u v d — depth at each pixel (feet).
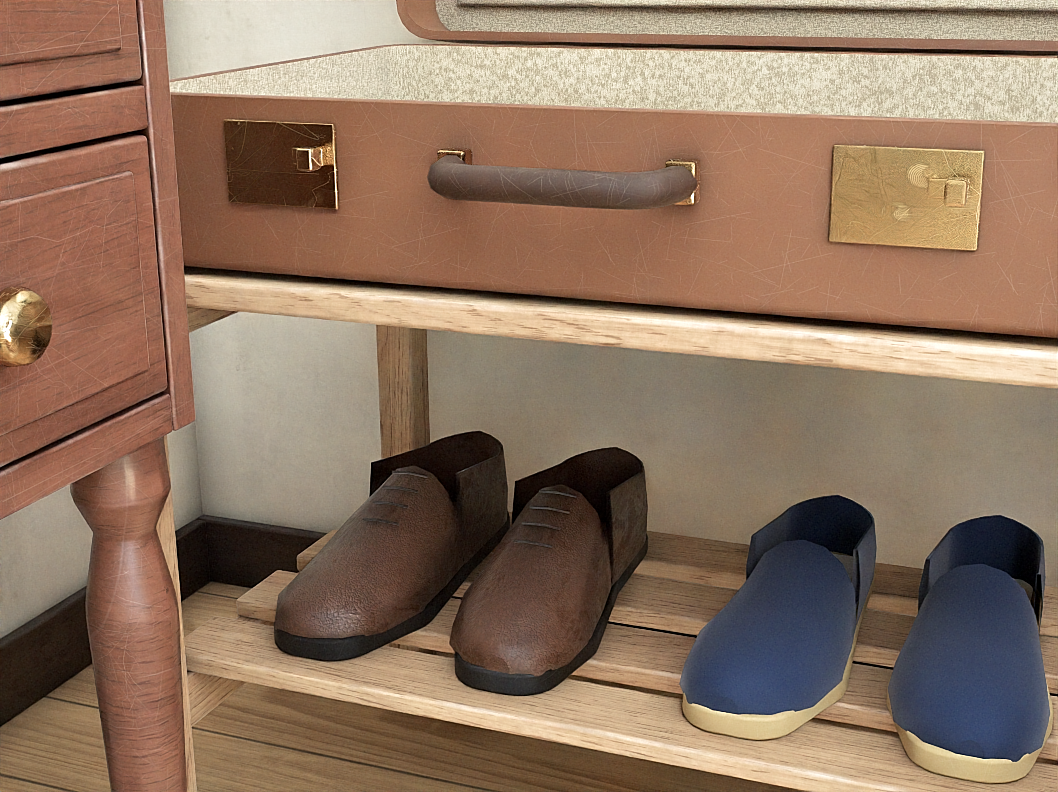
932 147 2.353
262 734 4.252
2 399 2.025
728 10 3.859
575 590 3.342
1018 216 2.334
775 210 2.472
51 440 2.139
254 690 4.498
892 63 3.523
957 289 2.399
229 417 5.081
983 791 2.825
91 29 2.117
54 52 2.051
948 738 2.859
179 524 5.113
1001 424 4.128
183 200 2.893
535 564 3.376
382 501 3.601
